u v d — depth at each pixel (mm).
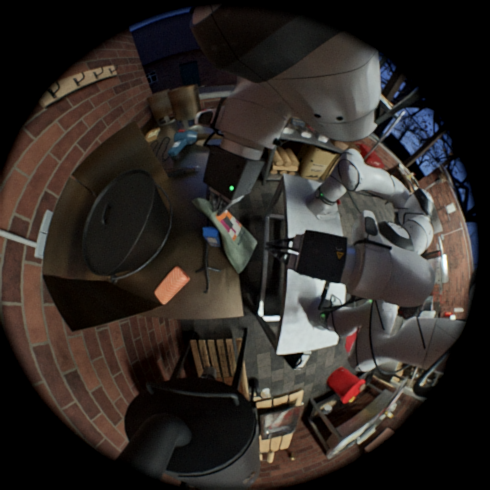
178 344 918
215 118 107
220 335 1066
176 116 475
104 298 209
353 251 126
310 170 1180
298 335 467
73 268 196
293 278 533
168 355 706
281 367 952
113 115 237
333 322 318
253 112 86
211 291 357
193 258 380
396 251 85
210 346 821
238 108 86
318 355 957
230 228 289
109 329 323
